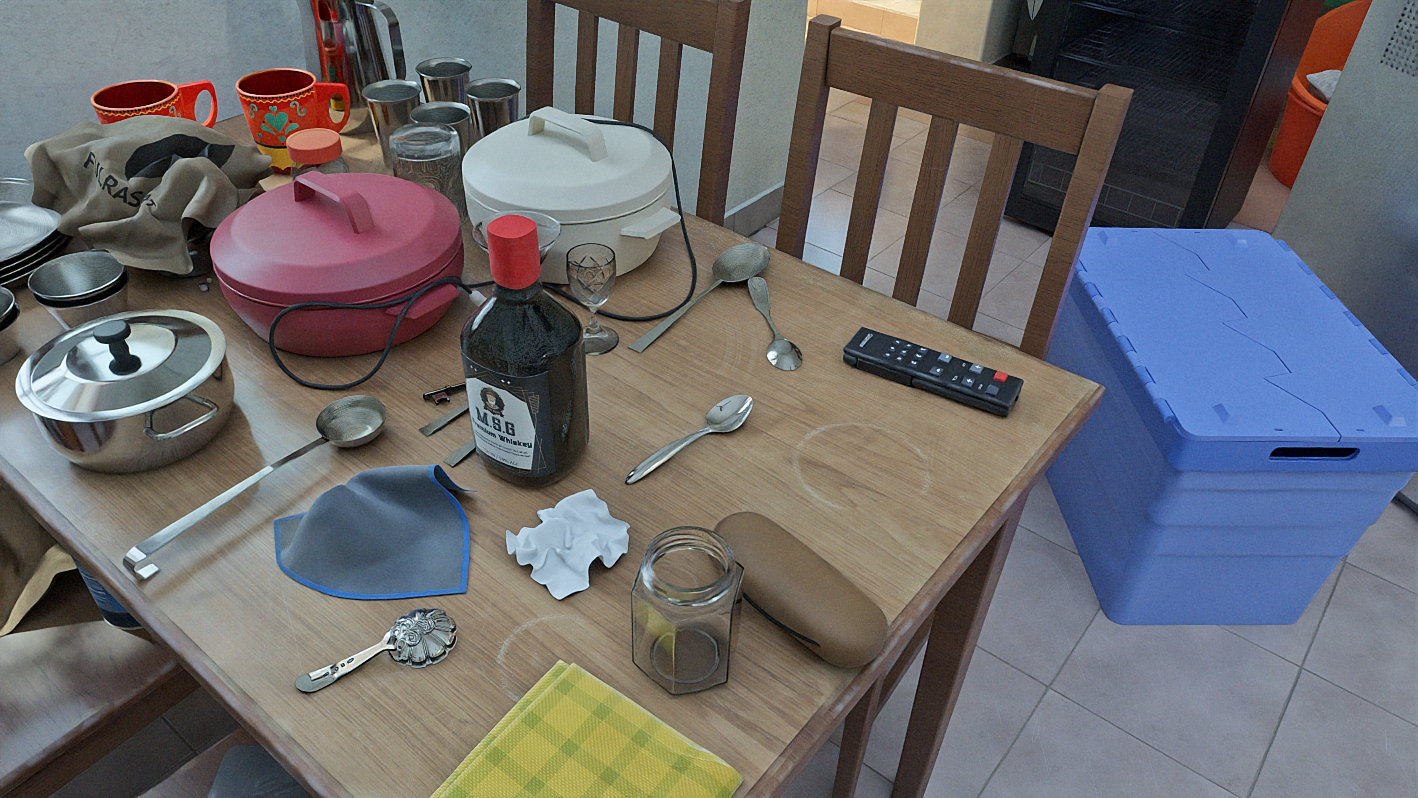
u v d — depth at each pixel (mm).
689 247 1165
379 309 950
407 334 999
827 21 1303
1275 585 1660
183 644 719
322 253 942
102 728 1039
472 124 1430
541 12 1588
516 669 710
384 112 1250
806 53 1324
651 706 690
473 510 831
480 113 1271
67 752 1016
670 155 1165
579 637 734
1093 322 1721
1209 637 1705
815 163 1411
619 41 1521
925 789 1436
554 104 1959
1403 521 1940
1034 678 1629
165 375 837
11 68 1216
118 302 1005
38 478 844
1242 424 1434
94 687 1035
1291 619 1721
